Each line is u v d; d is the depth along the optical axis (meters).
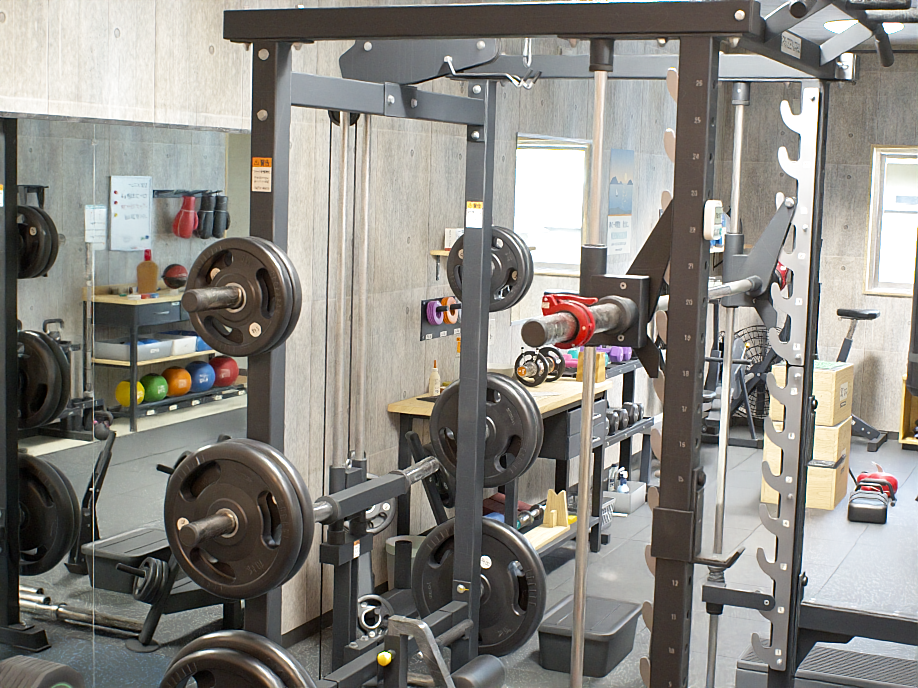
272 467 3.120
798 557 3.945
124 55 4.152
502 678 3.983
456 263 4.392
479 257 4.255
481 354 4.296
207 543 3.200
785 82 3.864
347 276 5.452
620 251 8.365
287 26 3.138
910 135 9.794
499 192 6.706
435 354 6.207
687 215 2.808
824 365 7.911
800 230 3.840
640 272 2.929
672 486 2.870
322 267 5.277
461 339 4.302
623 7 2.823
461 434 4.330
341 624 3.899
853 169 9.972
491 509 6.633
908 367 8.292
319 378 5.317
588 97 7.698
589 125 7.744
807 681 4.566
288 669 3.194
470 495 4.336
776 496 7.888
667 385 2.855
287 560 3.117
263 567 3.143
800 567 3.983
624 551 6.775
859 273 10.019
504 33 2.931
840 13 8.174
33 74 3.812
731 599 3.996
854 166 9.967
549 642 5.071
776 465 7.872
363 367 3.889
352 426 5.576
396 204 5.772
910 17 3.286
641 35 2.815
